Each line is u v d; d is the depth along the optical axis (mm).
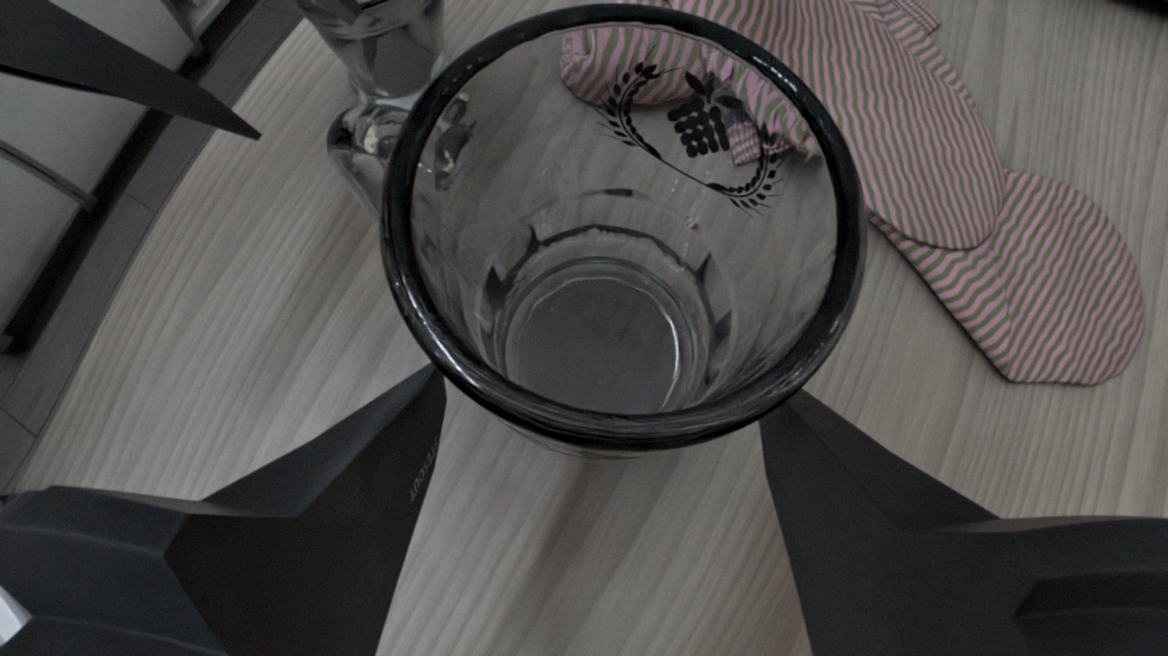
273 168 233
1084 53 262
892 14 255
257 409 207
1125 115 251
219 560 56
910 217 216
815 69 234
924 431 208
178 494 197
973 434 207
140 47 1055
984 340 208
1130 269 223
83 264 1172
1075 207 232
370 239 225
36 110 904
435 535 197
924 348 216
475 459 204
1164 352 216
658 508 201
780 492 110
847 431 96
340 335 215
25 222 972
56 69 81
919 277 224
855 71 236
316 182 231
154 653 53
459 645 187
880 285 222
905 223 215
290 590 70
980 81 252
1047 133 246
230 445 203
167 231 226
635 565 196
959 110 240
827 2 236
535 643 188
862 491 80
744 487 203
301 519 73
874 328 218
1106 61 261
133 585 50
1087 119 249
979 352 216
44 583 52
